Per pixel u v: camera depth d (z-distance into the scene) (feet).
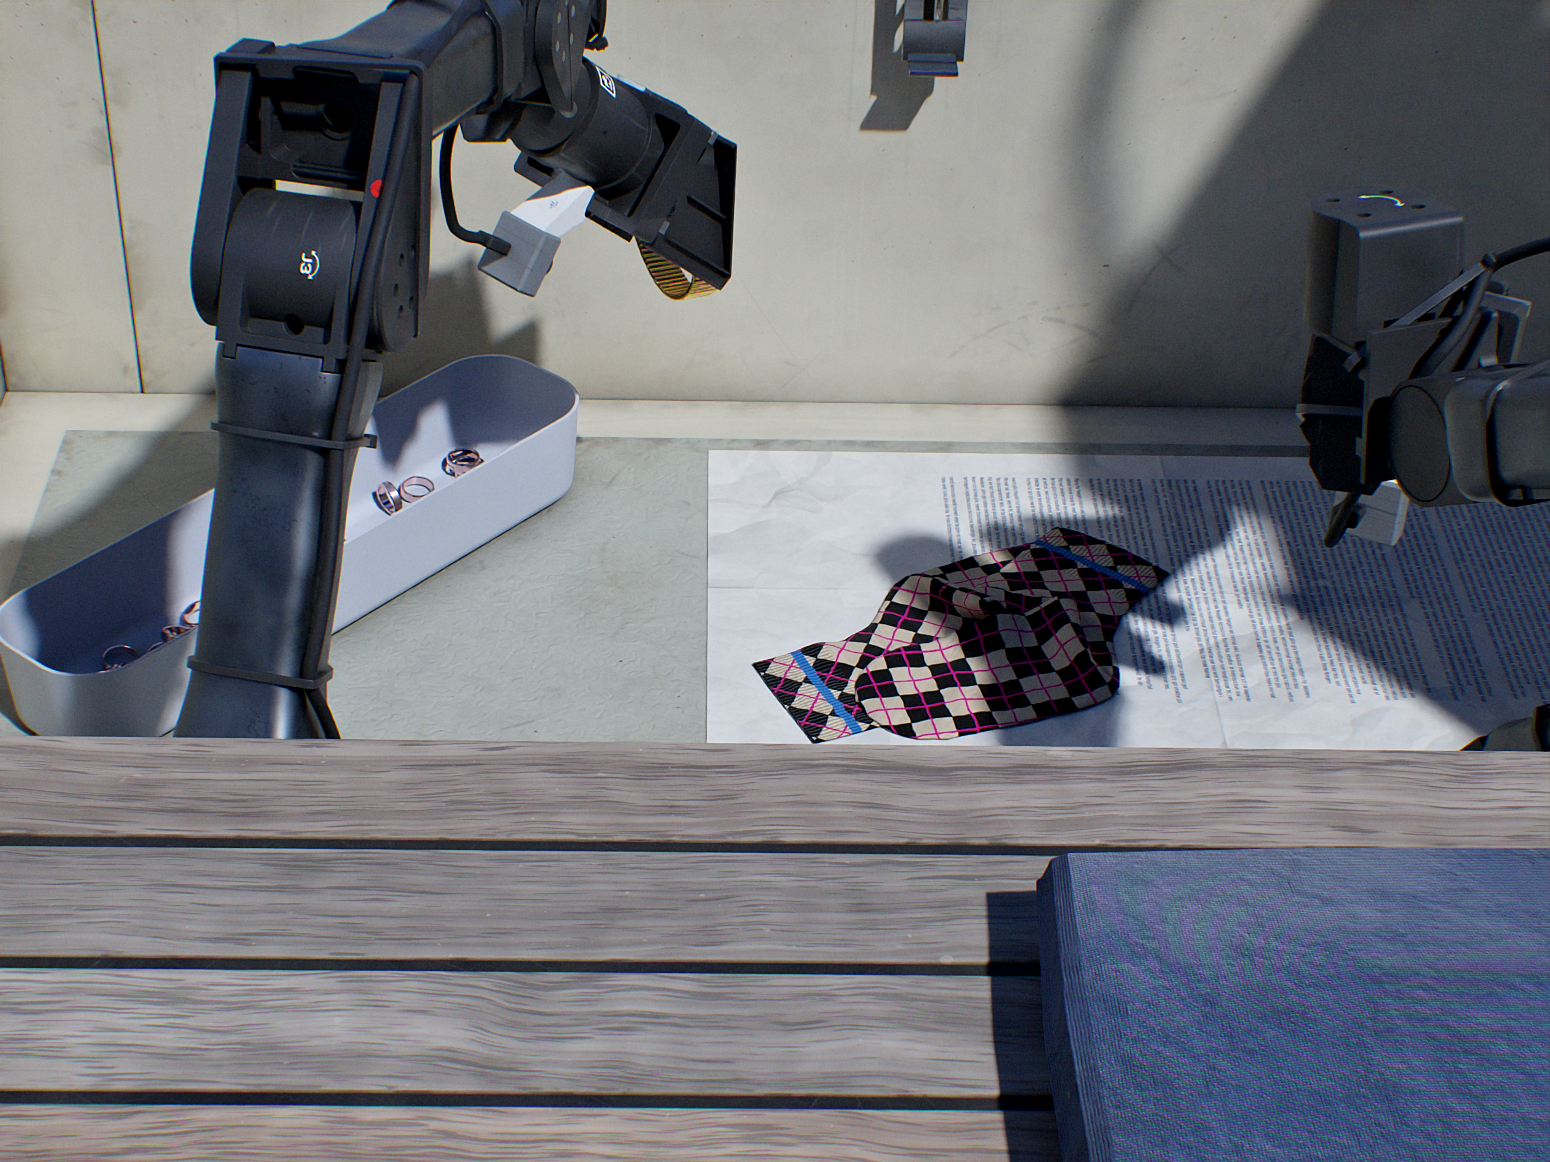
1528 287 5.943
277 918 2.691
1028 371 6.057
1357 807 2.859
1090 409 6.092
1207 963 2.463
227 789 2.846
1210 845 2.810
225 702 3.929
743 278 5.915
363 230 3.826
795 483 5.817
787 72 5.634
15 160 5.738
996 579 5.506
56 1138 2.455
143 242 5.853
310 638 3.896
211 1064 2.531
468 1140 2.462
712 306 5.954
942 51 5.530
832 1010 2.603
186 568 5.369
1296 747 5.131
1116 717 5.193
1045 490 5.815
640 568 5.559
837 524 5.696
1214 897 2.545
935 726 5.140
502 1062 2.540
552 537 5.642
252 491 3.901
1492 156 5.759
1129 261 5.898
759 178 5.775
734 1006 2.605
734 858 2.776
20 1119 2.472
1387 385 4.208
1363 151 5.750
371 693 5.211
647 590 5.498
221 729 3.928
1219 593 5.525
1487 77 5.654
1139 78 5.649
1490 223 5.851
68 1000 2.595
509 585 5.503
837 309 5.961
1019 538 5.668
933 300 5.950
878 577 5.546
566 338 5.998
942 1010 2.606
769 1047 2.562
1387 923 2.497
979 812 2.840
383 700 5.195
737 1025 2.585
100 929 2.674
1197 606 5.487
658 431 5.984
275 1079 2.517
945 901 2.730
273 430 3.883
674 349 6.017
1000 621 5.324
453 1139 2.462
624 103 4.934
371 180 3.825
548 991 2.617
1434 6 5.562
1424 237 4.191
